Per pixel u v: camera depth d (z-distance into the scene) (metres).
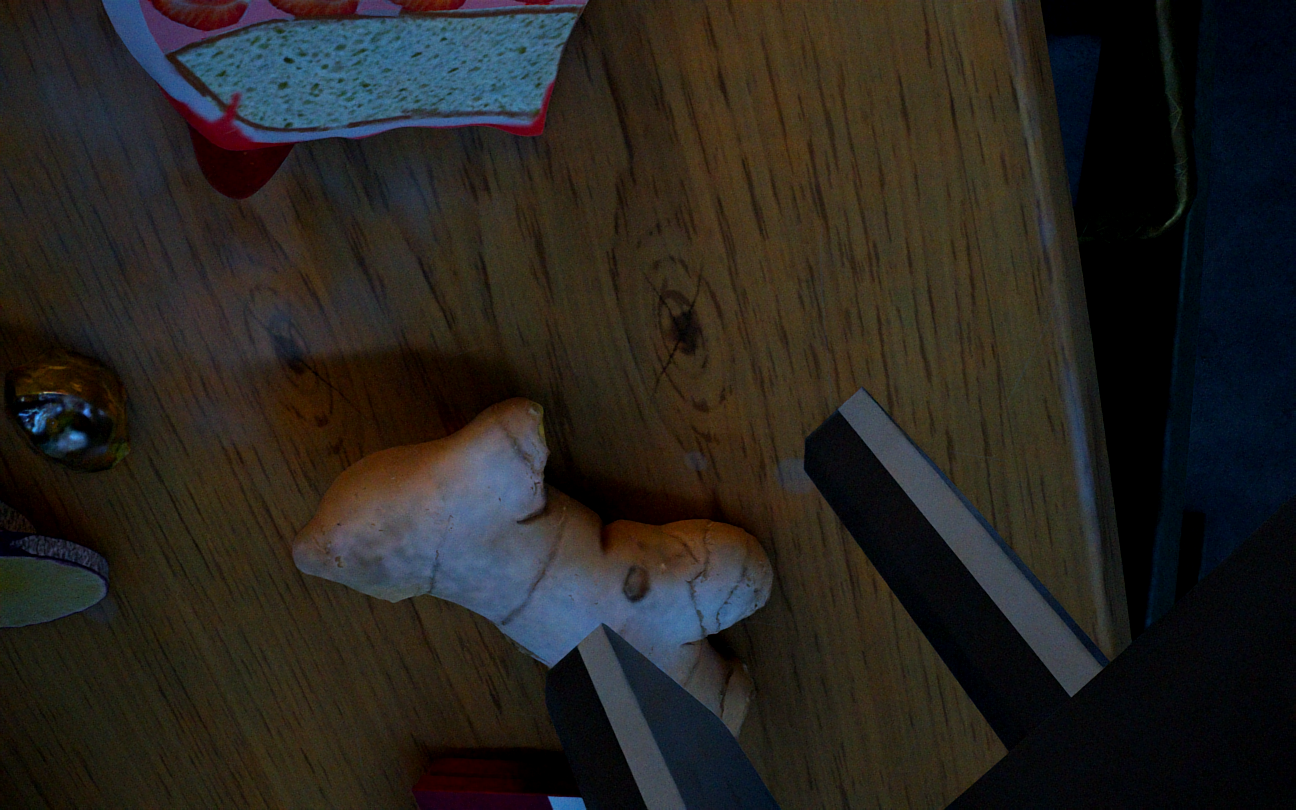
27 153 0.455
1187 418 0.857
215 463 0.500
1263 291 1.267
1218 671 0.118
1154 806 0.116
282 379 0.477
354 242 0.446
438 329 0.455
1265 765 0.112
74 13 0.427
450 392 0.465
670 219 0.421
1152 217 0.488
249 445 0.493
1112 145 0.976
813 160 0.403
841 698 0.493
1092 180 0.954
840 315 0.424
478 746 0.540
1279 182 1.217
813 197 0.408
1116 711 0.122
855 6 0.380
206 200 0.450
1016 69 0.379
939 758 0.497
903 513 0.167
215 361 0.479
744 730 0.509
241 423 0.489
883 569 0.166
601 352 0.447
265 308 0.465
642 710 0.174
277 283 0.459
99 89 0.438
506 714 0.529
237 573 0.523
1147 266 0.884
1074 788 0.120
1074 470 0.433
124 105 0.439
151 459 0.506
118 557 0.532
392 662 0.528
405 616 0.516
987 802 0.124
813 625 0.481
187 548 0.523
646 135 0.410
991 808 0.123
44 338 0.490
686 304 0.433
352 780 0.564
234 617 0.534
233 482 0.503
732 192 0.413
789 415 0.444
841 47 0.386
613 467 0.466
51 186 0.459
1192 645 0.121
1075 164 1.249
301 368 0.473
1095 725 0.122
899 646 0.478
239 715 0.560
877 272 0.415
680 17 0.391
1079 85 1.215
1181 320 0.850
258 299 0.464
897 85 0.388
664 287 0.432
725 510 0.466
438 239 0.439
